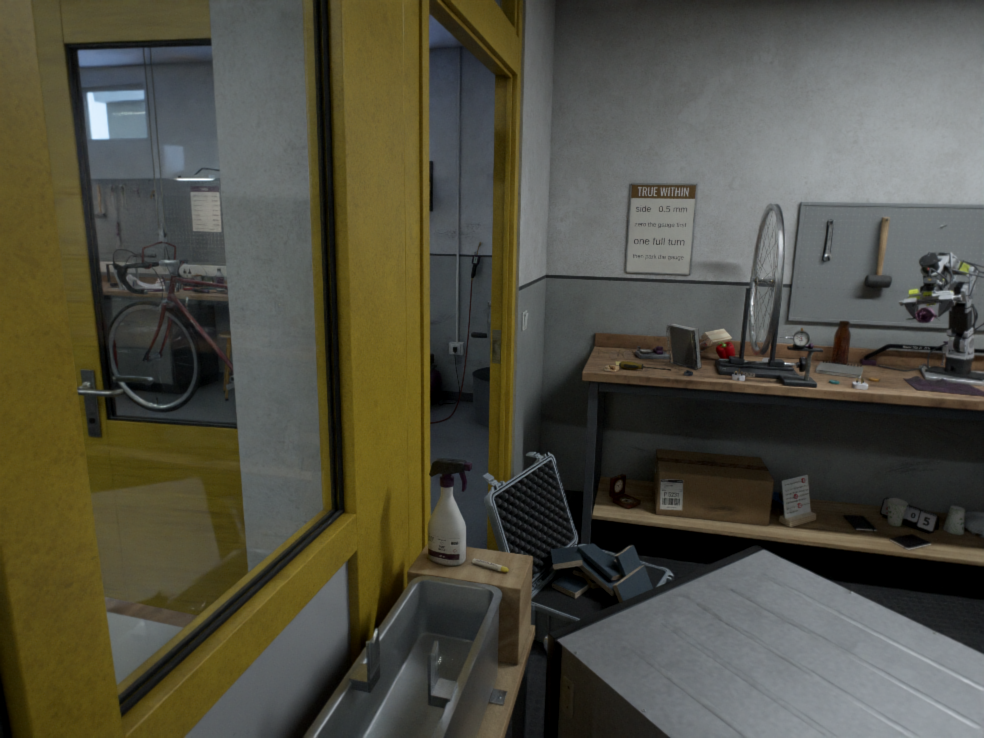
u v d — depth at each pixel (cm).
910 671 132.6
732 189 298.8
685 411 325.2
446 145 507.6
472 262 513.8
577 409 339.0
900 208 282.0
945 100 270.9
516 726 153.9
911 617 251.4
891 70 273.5
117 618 114.0
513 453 277.6
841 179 286.8
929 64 269.6
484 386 475.0
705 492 287.2
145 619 114.1
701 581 165.9
